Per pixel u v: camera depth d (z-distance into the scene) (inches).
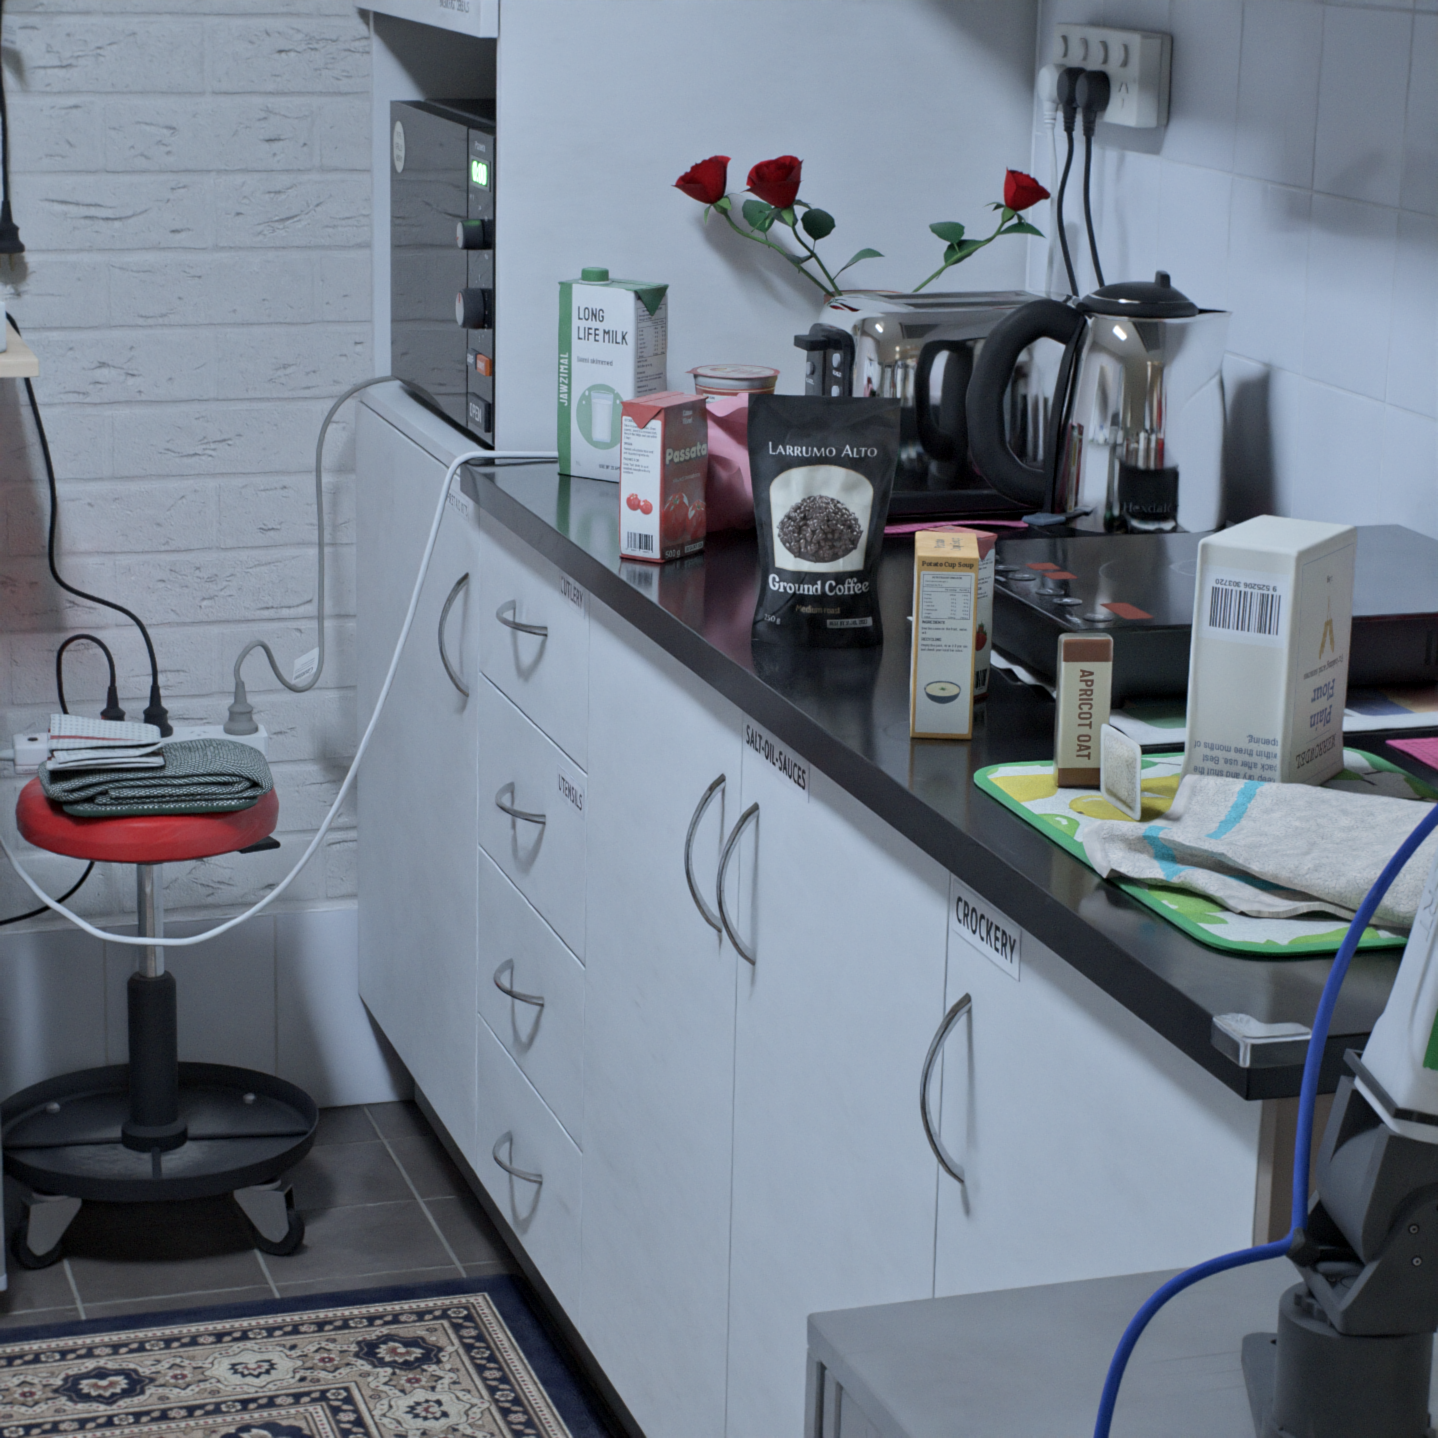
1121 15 127.28
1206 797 83.76
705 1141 108.28
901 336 119.14
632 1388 118.25
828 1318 60.18
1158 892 78.10
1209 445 114.53
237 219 151.30
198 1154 147.04
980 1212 85.78
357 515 155.17
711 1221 108.13
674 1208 112.06
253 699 156.87
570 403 128.35
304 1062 161.50
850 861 93.66
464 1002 139.85
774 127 132.62
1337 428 112.93
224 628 155.67
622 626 114.19
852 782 90.79
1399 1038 53.28
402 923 150.68
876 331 119.26
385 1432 128.99
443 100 148.04
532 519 121.73
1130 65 123.59
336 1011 161.37
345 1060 162.11
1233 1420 56.64
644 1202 115.49
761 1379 104.02
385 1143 158.41
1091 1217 79.07
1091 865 80.51
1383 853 76.79
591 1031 120.89
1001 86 135.05
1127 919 76.73
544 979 126.93
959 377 119.86
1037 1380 57.94
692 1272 110.47
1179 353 113.55
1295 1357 54.20
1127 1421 56.51
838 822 94.43
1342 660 87.24
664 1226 113.31
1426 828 55.98
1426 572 101.43
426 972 146.49
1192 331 113.95
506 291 130.95
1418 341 107.54
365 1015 161.87
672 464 113.21
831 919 95.44
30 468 151.18
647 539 113.65
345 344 154.13
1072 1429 56.17
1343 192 111.67
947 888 86.73
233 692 156.49
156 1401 131.20
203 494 153.80
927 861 87.98
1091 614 94.67
